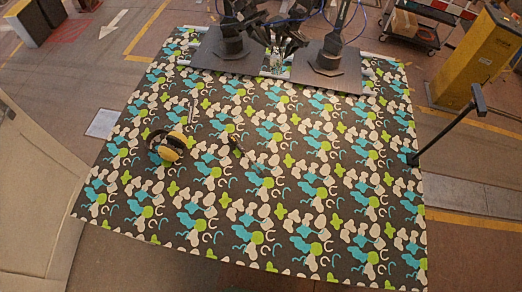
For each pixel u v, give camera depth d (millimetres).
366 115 1141
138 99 1149
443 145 2084
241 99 1163
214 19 2870
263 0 706
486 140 2135
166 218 880
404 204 931
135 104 1134
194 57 1263
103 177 947
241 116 1114
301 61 1268
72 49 2610
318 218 899
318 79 1208
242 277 1537
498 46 1558
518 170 1975
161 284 1489
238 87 1199
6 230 966
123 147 1018
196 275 1530
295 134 1076
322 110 1146
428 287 1501
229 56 1258
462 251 1618
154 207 898
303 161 1013
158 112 1113
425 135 2130
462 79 1951
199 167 985
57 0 2699
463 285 1491
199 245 839
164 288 1478
